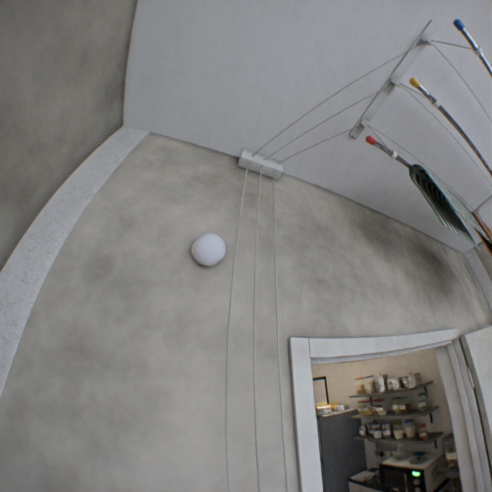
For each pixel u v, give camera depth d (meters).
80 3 0.170
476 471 0.409
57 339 0.234
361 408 1.840
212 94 0.627
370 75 0.602
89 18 0.216
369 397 1.970
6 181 0.196
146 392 0.278
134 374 0.286
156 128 0.687
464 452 0.506
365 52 0.537
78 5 0.169
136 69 0.492
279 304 0.531
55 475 0.104
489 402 0.550
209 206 0.617
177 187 0.600
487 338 0.775
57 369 0.207
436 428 1.184
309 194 0.913
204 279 0.477
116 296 0.350
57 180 0.366
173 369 0.330
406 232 1.189
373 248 0.896
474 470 0.418
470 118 0.693
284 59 0.558
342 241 0.818
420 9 0.390
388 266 0.870
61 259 0.313
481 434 0.490
